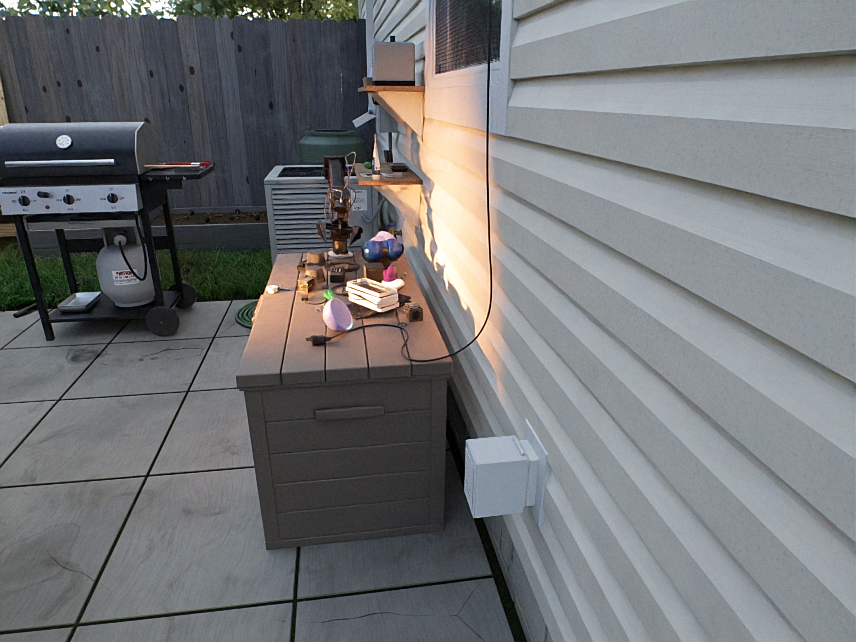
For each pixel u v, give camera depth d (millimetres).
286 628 1359
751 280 501
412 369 1435
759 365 505
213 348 2867
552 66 929
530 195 1074
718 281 547
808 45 424
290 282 2039
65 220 2903
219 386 2494
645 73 675
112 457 1995
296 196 3468
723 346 552
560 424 1010
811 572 448
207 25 4514
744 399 519
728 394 541
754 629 520
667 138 617
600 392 820
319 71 4781
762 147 478
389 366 1420
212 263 4010
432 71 2089
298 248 3608
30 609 1392
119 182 2683
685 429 621
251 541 1627
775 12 454
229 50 4609
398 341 1557
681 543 632
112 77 4541
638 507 726
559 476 1002
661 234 641
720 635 569
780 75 467
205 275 3971
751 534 517
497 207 1305
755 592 528
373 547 1610
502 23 1171
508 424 1310
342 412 1448
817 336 433
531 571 1193
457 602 1437
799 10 430
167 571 1517
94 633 1334
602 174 794
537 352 1090
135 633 1337
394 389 1464
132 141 2644
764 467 512
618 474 777
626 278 739
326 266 2232
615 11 719
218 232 4336
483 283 1483
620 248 738
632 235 705
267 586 1477
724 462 559
